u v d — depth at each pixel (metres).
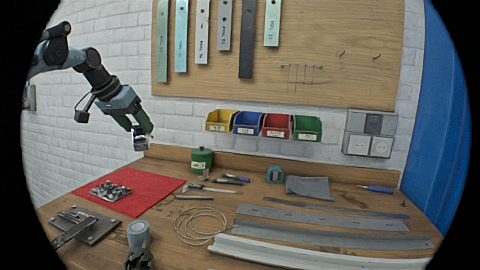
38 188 1.450
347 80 0.803
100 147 1.166
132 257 0.356
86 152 1.198
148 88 1.014
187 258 0.434
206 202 0.674
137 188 0.719
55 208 0.533
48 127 1.249
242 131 0.783
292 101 0.865
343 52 0.785
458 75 0.616
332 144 0.885
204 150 0.920
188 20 0.886
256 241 0.478
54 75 1.145
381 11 0.721
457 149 0.666
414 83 0.763
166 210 0.611
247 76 0.858
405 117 0.797
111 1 0.962
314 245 0.496
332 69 0.807
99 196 0.626
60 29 0.250
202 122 0.991
